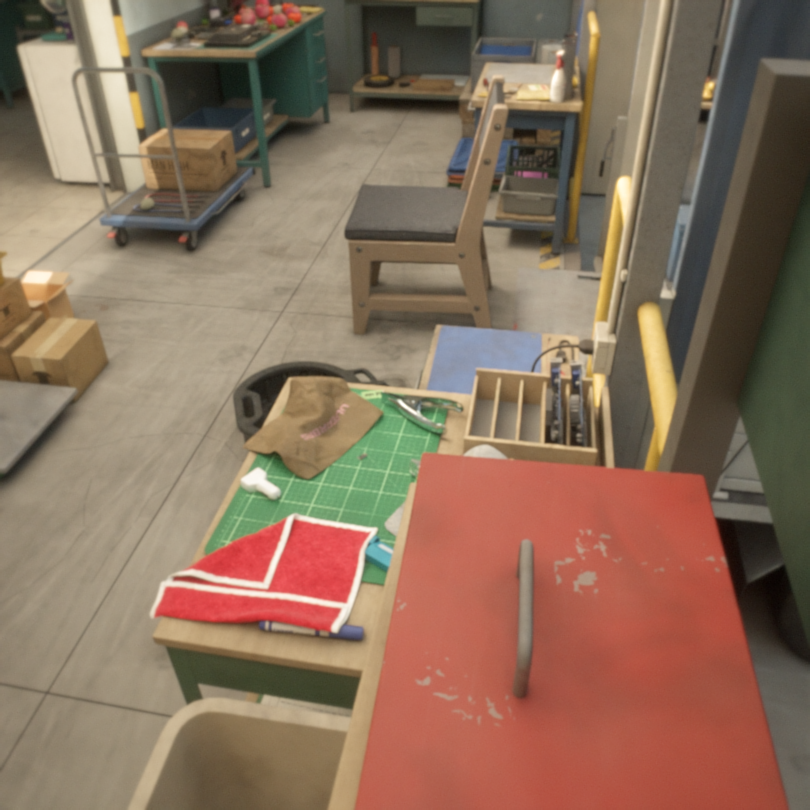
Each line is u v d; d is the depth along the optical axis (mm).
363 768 265
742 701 283
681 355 2038
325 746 799
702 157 1732
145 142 3953
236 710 799
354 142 5222
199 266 3637
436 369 2075
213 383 2817
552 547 350
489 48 5005
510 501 375
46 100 4288
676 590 328
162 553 2124
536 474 391
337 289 3422
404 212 2896
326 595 1009
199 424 2612
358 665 923
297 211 4194
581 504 373
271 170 4765
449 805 253
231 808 878
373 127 5516
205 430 2584
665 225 1145
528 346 2168
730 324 433
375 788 259
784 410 379
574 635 310
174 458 2464
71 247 3847
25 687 1772
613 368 1316
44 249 3833
